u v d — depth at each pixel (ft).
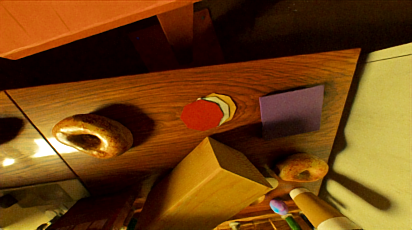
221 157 0.453
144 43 2.369
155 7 0.333
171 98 0.556
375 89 0.665
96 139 0.543
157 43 2.386
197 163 0.507
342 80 0.587
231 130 0.648
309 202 0.752
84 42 2.320
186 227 0.482
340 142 0.894
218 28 2.401
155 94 0.543
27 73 2.444
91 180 0.706
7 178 0.655
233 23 2.388
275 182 0.698
